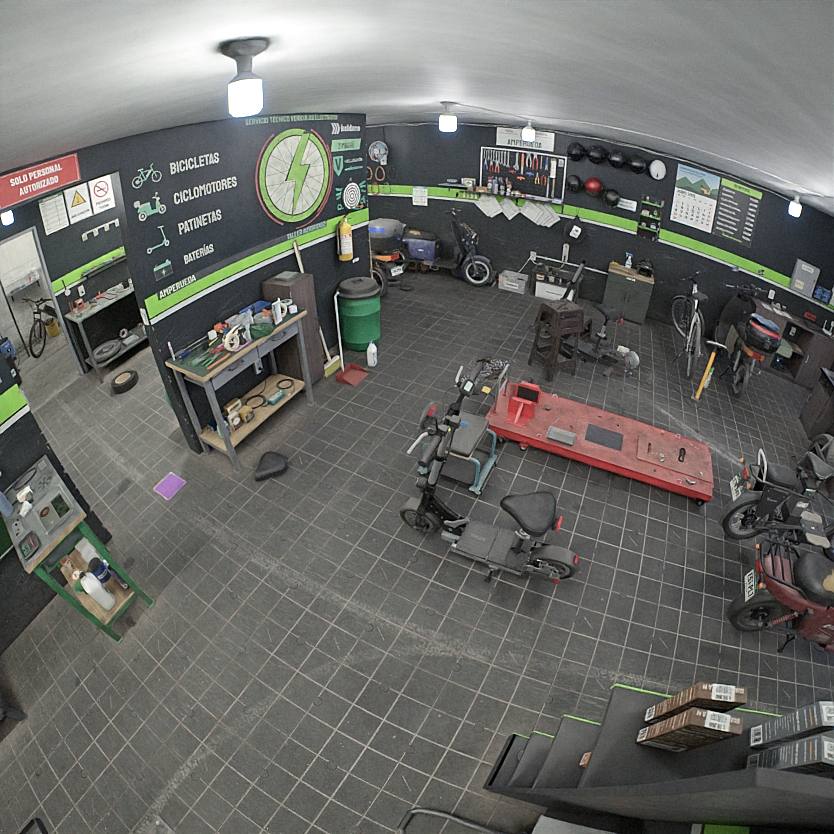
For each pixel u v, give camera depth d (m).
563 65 0.910
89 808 0.840
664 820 0.461
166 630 1.753
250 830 0.978
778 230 3.308
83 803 0.848
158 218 1.928
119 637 1.621
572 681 1.631
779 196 3.058
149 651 1.625
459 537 2.227
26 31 0.235
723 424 3.211
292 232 3.083
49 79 0.405
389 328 4.499
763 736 0.407
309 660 1.746
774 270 3.623
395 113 3.355
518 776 0.921
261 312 2.727
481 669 1.730
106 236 3.618
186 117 1.509
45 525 1.252
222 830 0.948
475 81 1.429
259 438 3.063
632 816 0.532
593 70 0.891
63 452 2.825
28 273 4.373
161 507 2.459
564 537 2.360
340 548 2.314
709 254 4.072
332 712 1.531
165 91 0.861
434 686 1.663
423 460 1.406
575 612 1.951
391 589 2.109
